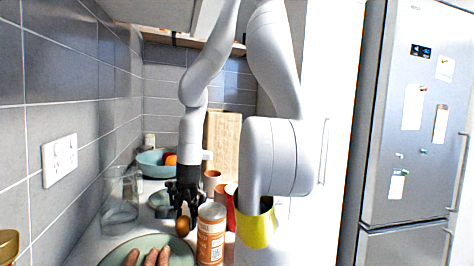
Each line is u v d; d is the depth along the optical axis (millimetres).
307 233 1156
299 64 1051
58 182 419
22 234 325
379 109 1046
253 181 230
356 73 1138
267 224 238
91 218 590
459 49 1141
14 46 297
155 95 1377
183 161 528
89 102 553
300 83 1040
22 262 327
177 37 1184
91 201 586
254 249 242
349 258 1197
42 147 361
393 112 1037
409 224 1194
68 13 438
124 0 562
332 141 1138
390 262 1161
